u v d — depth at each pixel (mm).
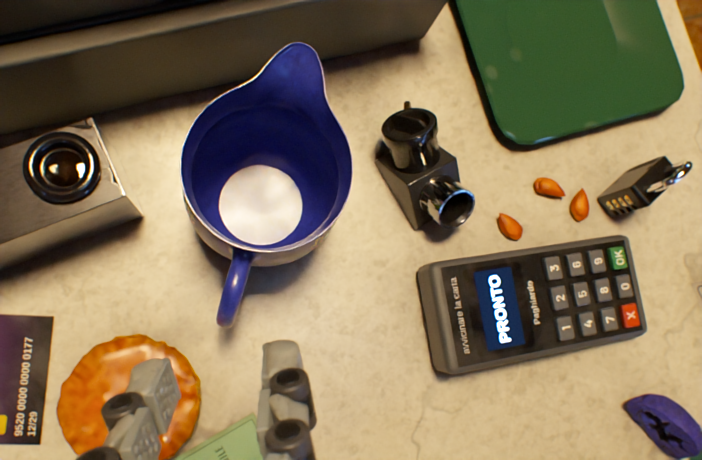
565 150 512
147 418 199
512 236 489
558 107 503
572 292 465
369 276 473
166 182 457
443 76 503
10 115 406
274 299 459
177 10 364
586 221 508
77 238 425
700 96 539
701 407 504
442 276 441
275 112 405
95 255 443
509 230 486
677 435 461
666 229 518
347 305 467
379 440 459
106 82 401
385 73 495
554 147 511
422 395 468
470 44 492
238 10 369
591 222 508
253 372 450
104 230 436
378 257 476
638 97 513
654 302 509
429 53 503
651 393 477
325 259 469
